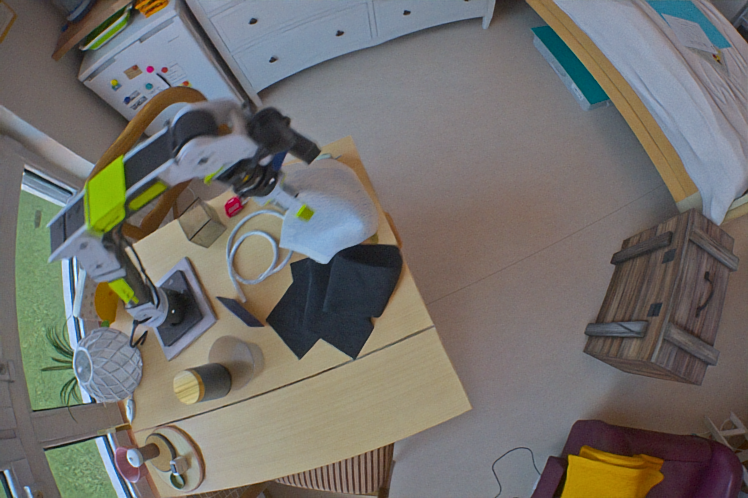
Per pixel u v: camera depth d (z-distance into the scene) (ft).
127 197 0.900
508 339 4.473
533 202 5.018
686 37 3.366
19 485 0.757
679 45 3.297
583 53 4.560
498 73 5.707
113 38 2.700
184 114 0.975
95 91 2.922
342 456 1.935
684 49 3.283
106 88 3.018
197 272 2.263
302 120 5.403
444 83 5.616
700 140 3.159
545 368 4.355
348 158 2.514
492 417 4.175
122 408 2.448
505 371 4.353
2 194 1.575
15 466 0.823
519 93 5.585
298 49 4.728
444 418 2.021
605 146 5.327
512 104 5.512
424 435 4.108
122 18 2.515
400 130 5.337
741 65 3.341
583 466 2.534
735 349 4.306
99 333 1.681
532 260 4.776
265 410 2.006
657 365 2.763
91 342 1.573
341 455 1.937
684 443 2.696
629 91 4.055
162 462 1.739
